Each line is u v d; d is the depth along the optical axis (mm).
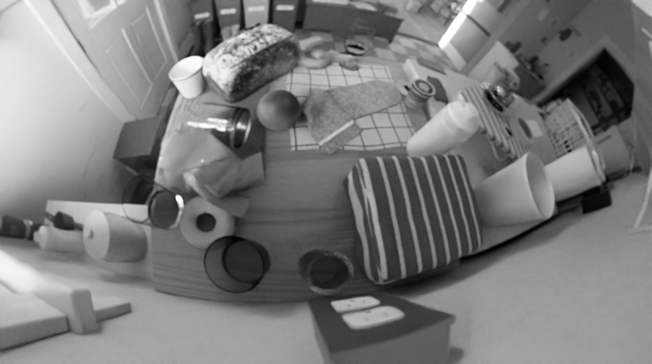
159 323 128
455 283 262
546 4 726
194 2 1139
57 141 326
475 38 1798
